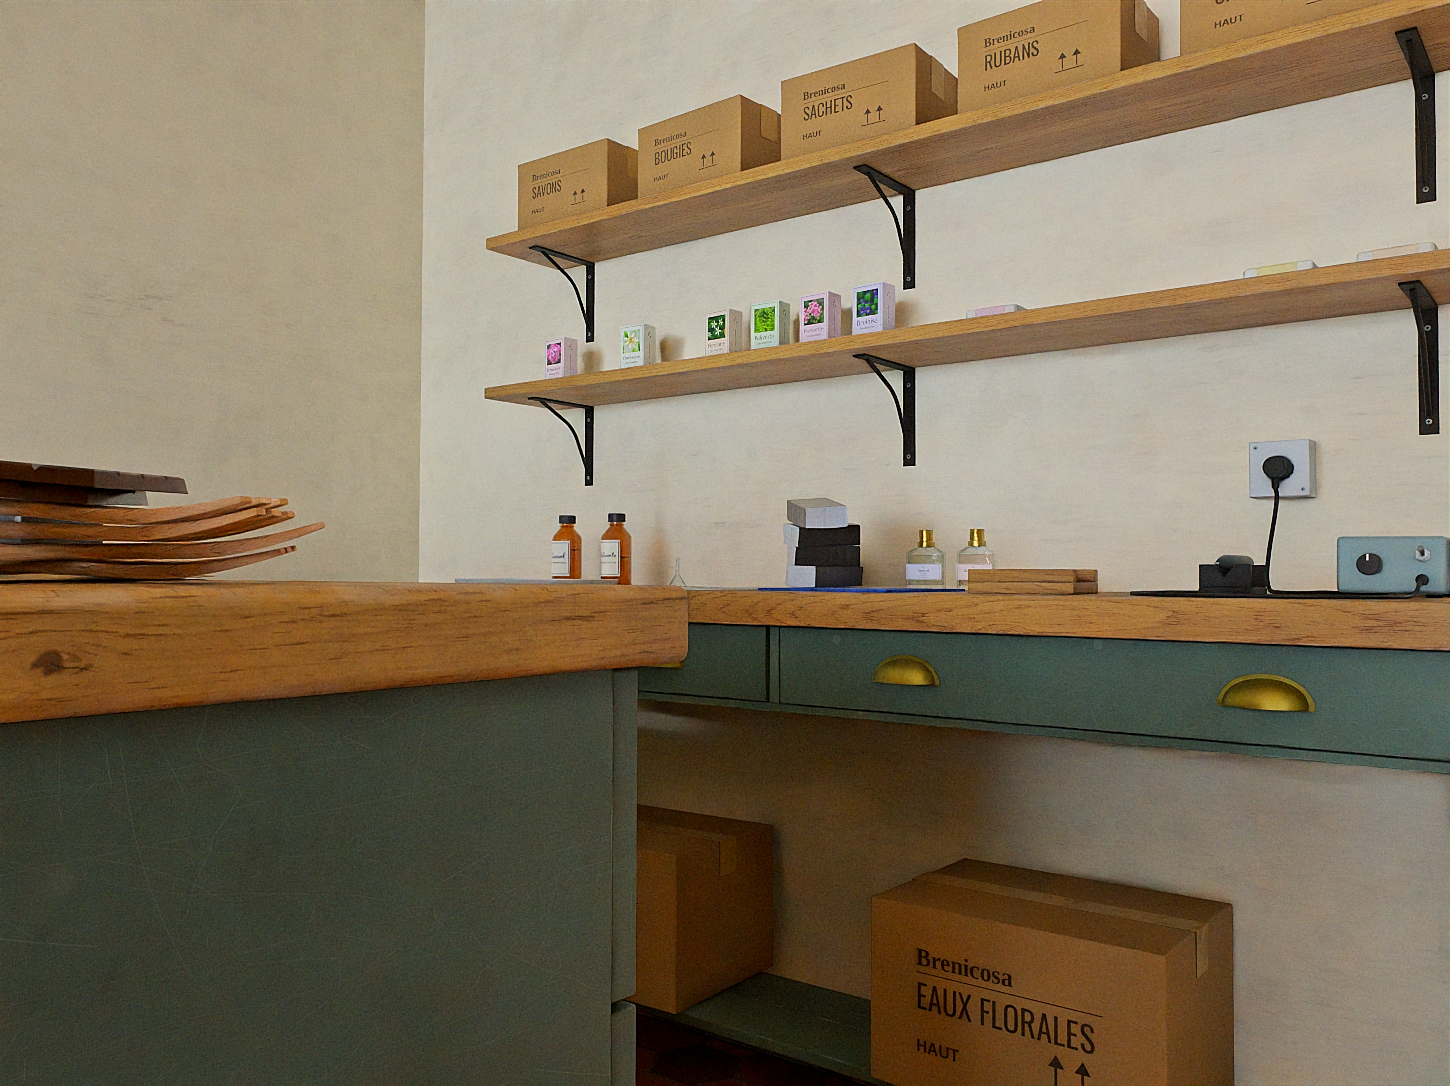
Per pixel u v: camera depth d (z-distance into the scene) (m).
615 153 2.323
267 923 0.380
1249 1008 1.713
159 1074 0.352
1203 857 1.758
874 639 1.634
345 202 2.787
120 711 0.329
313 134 2.722
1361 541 1.455
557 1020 0.482
